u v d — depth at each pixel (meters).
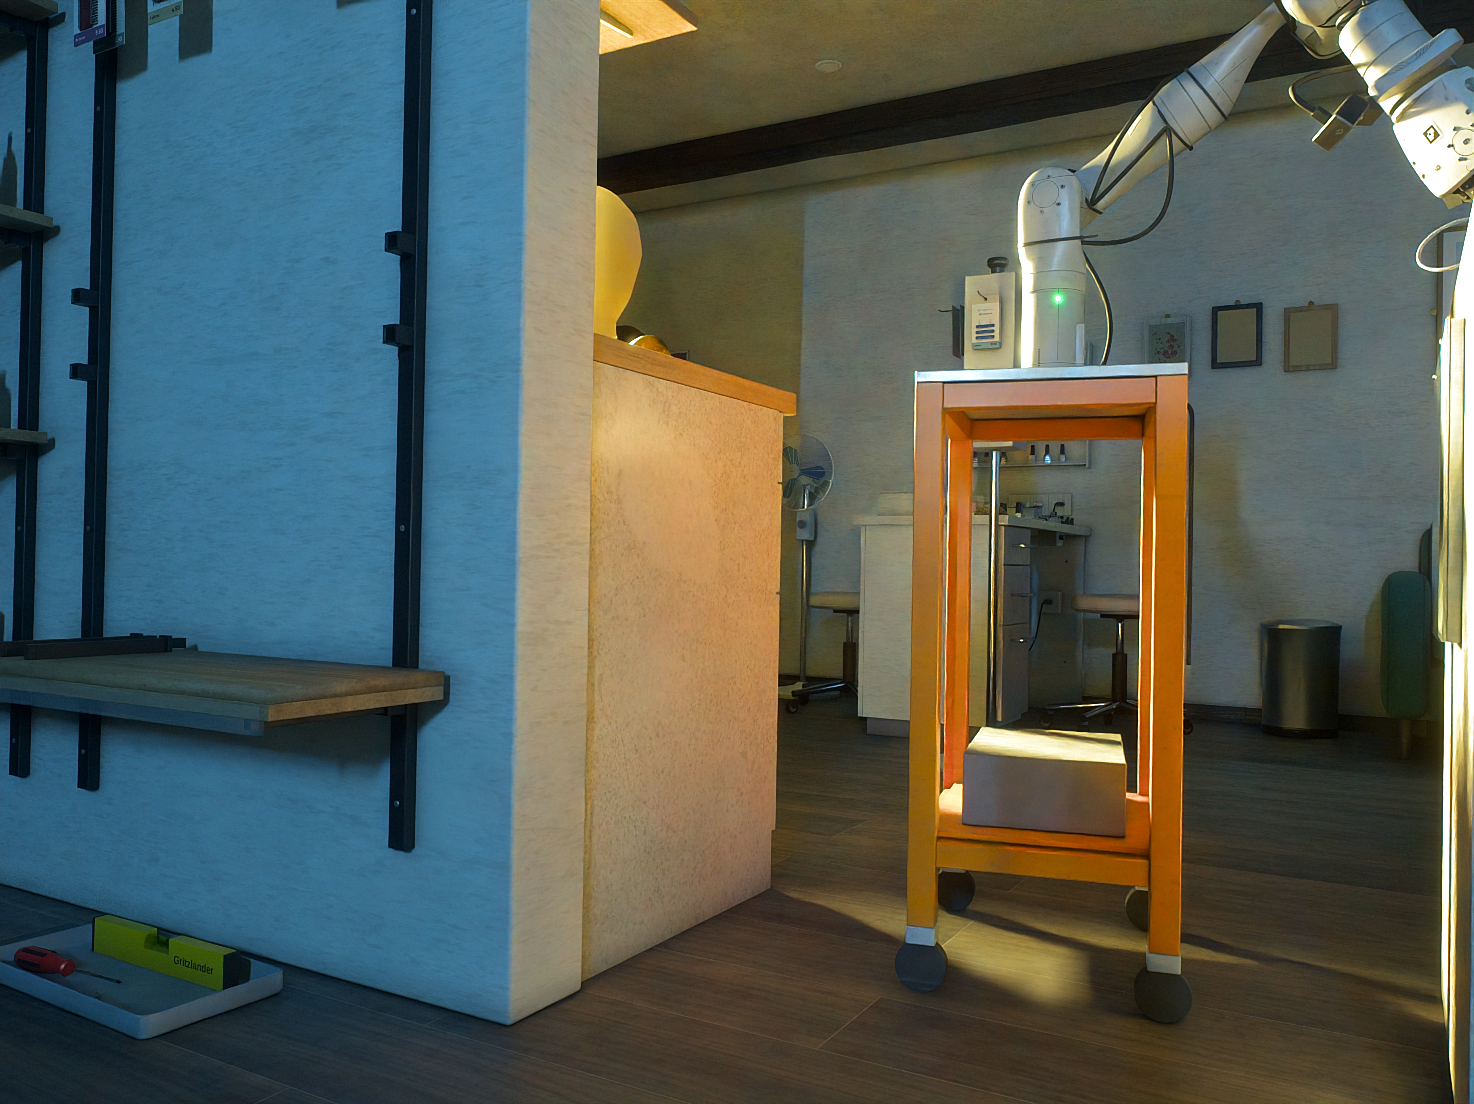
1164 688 1.481
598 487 1.611
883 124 4.497
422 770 1.510
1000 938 1.811
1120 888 2.110
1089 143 4.837
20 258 2.008
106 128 1.862
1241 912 1.974
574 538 1.533
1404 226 4.258
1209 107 1.606
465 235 1.489
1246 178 4.530
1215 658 4.554
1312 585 4.388
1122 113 4.569
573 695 1.534
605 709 1.631
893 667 3.964
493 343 1.462
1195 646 4.592
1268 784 3.185
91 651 1.582
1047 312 1.698
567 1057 1.347
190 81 1.780
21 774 1.951
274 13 1.685
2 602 2.016
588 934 1.602
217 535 1.727
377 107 1.574
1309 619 4.216
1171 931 1.474
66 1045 1.355
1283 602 4.436
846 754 3.566
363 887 1.560
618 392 1.650
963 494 1.953
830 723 4.267
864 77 4.277
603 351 1.618
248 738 1.683
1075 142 4.866
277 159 1.675
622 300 1.798
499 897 1.440
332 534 1.603
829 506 5.406
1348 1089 1.300
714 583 1.889
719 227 5.736
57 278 1.950
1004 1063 1.352
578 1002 1.516
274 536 1.663
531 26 1.447
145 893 1.798
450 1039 1.392
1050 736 1.802
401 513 1.510
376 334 1.567
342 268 1.603
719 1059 1.349
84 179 1.916
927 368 5.176
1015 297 3.309
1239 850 2.417
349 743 1.578
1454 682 1.176
